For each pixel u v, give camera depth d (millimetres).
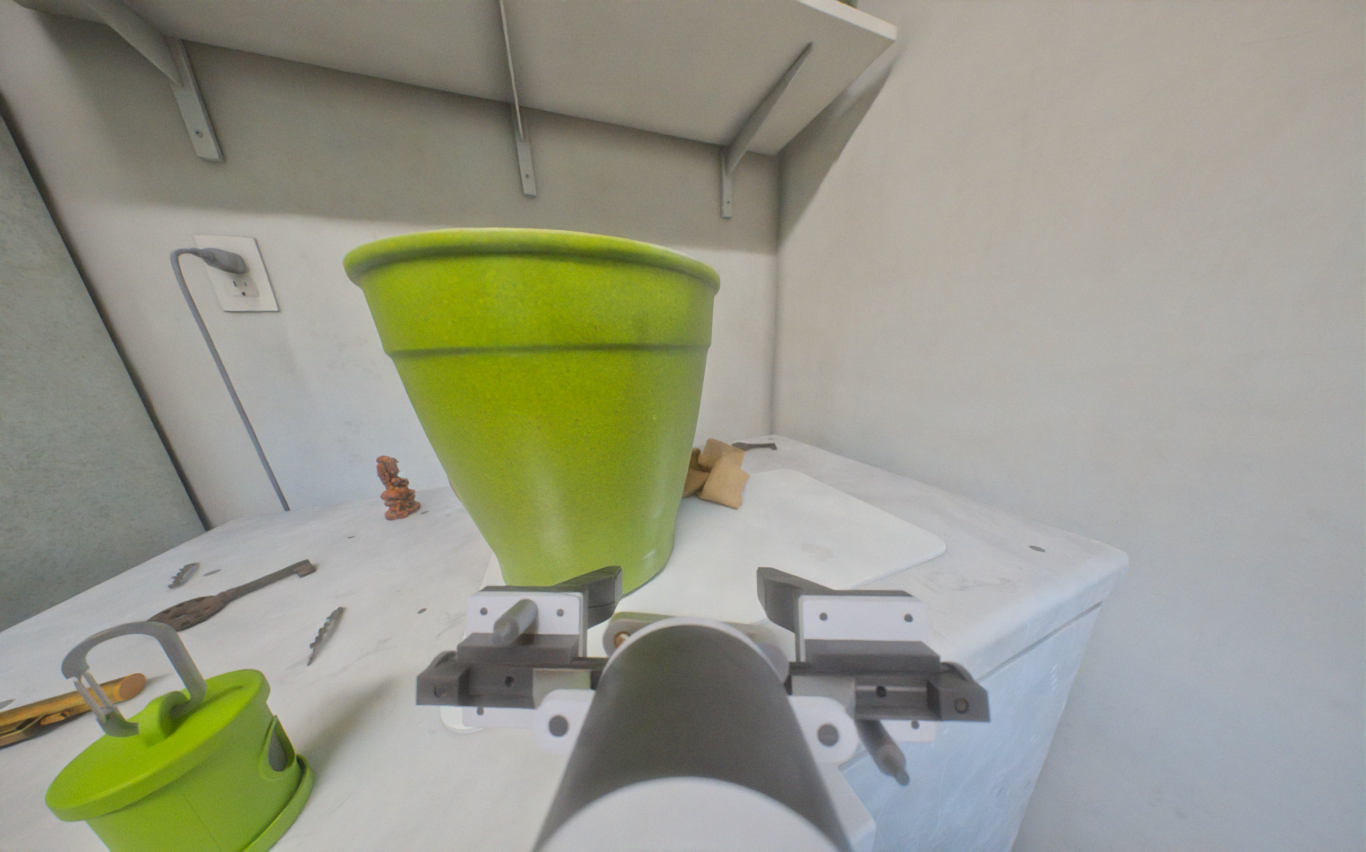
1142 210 326
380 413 616
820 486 505
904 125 519
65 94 420
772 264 840
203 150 462
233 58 461
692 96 573
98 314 460
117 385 469
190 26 419
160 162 459
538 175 619
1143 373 338
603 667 102
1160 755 361
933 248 504
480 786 169
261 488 579
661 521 286
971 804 333
